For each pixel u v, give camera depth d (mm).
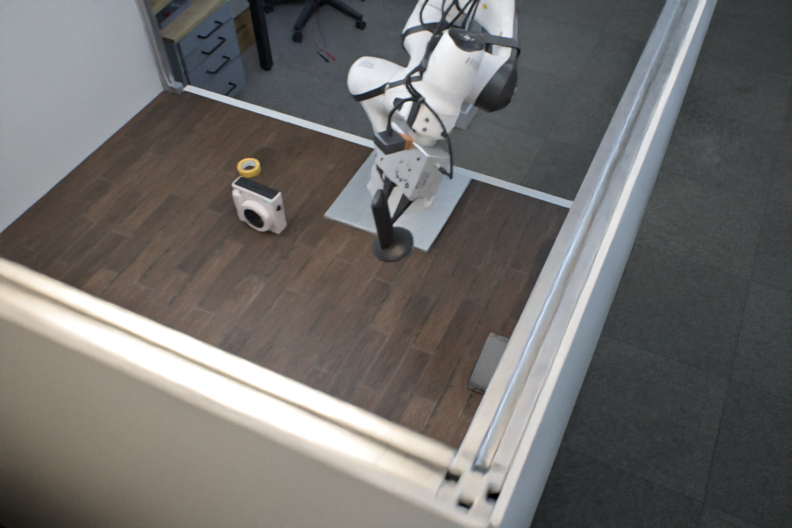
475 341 1647
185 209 1929
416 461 412
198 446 490
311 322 1685
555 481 2339
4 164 1821
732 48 3928
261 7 3565
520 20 4125
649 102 614
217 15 3228
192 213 1919
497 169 3310
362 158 2057
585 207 533
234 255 1822
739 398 2532
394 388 1569
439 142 3437
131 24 2059
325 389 1569
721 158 3348
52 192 1975
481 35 1358
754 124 3507
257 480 486
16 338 497
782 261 2939
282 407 435
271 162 2049
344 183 1990
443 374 1591
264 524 556
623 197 540
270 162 2049
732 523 2247
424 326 1675
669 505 2285
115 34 2016
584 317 508
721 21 4103
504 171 3301
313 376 1590
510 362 447
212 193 1968
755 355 2647
